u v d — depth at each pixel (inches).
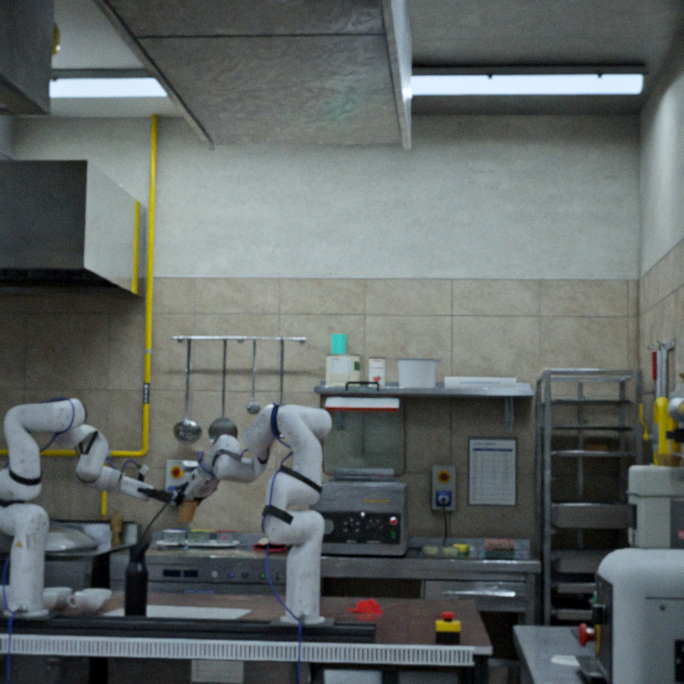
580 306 245.14
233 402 248.98
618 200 246.57
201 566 215.27
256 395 248.73
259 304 250.19
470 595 213.30
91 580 212.80
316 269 250.18
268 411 153.82
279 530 146.06
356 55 141.54
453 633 146.49
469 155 249.64
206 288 251.31
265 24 131.75
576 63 215.84
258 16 129.36
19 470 150.04
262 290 250.37
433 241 248.79
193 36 136.31
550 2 187.06
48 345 252.91
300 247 250.80
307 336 248.90
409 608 179.04
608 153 247.49
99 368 251.69
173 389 250.14
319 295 249.38
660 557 82.74
